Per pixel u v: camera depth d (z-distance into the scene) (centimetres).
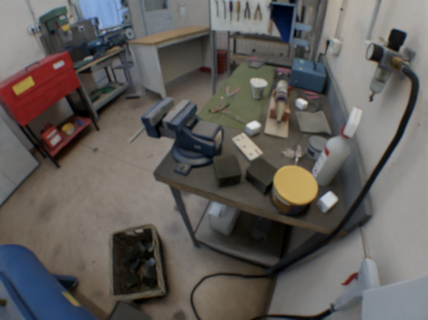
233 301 92.1
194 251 116.1
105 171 169.2
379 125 37.7
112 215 135.4
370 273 21.9
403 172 25.7
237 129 70.6
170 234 125.2
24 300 43.2
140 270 103.8
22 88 113.0
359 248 33.1
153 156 181.7
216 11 154.4
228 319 84.5
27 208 135.0
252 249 99.3
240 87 96.3
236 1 143.1
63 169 172.4
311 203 46.7
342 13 75.8
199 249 117.1
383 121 36.0
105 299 89.9
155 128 58.5
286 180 44.2
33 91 124.1
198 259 112.1
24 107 119.9
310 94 91.4
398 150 28.5
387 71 29.6
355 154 45.6
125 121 229.9
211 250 116.4
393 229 24.3
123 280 91.6
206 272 105.8
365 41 40.0
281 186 43.1
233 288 97.8
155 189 153.5
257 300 91.4
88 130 221.8
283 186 43.0
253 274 103.3
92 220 131.4
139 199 146.5
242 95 89.6
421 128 22.2
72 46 168.5
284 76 108.8
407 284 8.3
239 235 106.0
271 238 103.1
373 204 33.5
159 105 56.7
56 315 45.3
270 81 102.1
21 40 136.4
